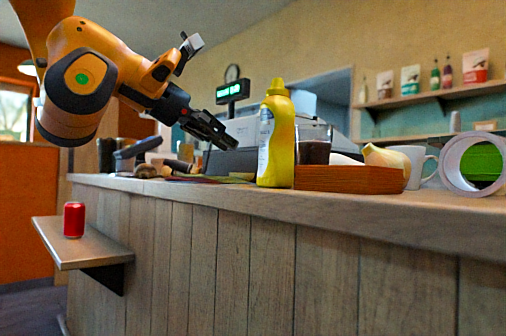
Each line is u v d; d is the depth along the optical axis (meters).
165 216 0.763
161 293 0.763
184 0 3.845
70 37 0.480
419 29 2.639
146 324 0.828
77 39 0.483
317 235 0.403
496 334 0.258
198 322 0.624
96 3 3.960
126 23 4.486
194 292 0.640
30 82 5.571
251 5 3.911
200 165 3.388
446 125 2.445
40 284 2.474
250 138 0.931
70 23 0.483
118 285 0.972
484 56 2.167
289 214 0.401
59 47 0.472
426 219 0.274
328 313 0.386
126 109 6.650
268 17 4.161
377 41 2.936
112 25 4.557
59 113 0.462
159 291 0.772
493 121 2.082
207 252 0.608
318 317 0.398
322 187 0.448
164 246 0.760
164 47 5.313
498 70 2.208
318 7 3.504
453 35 2.435
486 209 0.241
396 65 2.786
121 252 0.912
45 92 0.445
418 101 2.525
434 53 2.540
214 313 0.583
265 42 4.188
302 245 0.422
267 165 0.517
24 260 2.413
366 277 0.348
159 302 0.770
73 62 0.454
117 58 0.513
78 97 0.450
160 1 3.881
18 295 2.315
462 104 2.363
